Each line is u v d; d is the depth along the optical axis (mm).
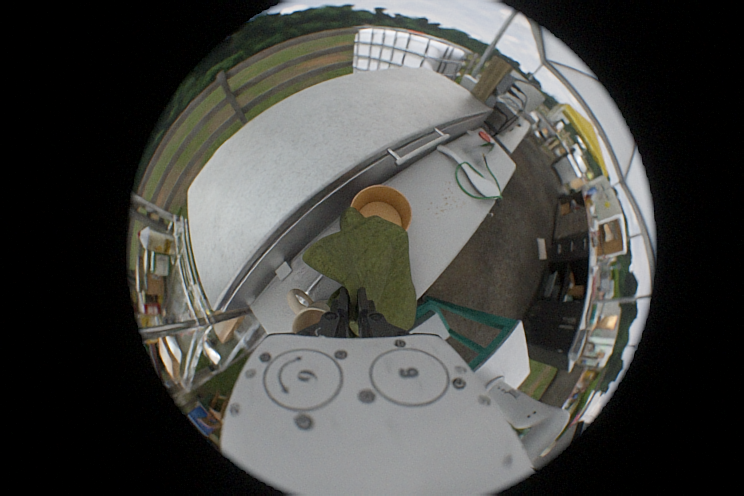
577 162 1543
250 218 188
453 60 750
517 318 1381
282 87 1052
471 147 423
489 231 1477
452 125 348
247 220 187
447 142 455
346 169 232
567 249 1245
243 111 882
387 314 278
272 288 278
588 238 883
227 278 162
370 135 252
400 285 289
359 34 520
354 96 273
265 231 191
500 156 493
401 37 515
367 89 287
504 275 1427
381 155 267
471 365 321
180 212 749
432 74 390
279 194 204
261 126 217
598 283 3233
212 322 171
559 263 1323
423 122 285
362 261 203
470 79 438
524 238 1596
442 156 418
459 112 329
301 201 210
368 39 594
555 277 1418
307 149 226
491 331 1292
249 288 227
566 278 1083
